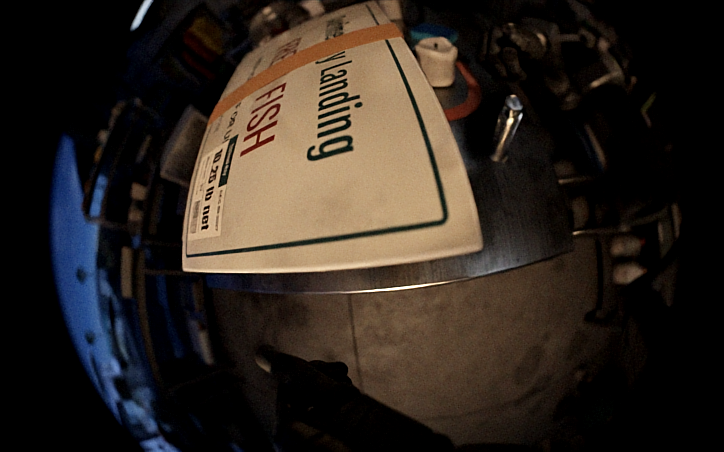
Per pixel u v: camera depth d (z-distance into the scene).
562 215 0.171
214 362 1.015
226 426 0.705
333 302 1.122
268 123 0.129
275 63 0.160
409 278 0.216
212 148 0.153
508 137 0.165
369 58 0.117
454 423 0.709
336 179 0.099
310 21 0.183
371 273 0.229
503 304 0.853
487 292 0.898
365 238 0.089
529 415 0.514
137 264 0.629
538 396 0.557
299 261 0.096
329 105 0.114
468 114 0.233
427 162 0.088
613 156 0.194
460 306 0.927
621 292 0.073
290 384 0.062
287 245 0.100
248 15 1.187
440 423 0.739
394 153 0.094
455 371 0.835
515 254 0.186
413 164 0.090
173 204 2.024
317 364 0.104
